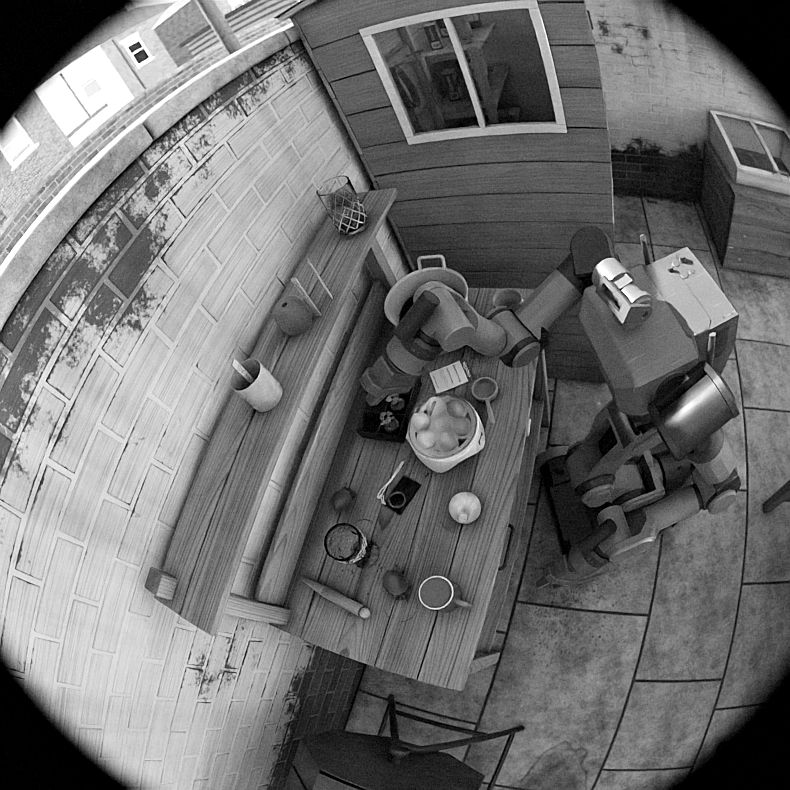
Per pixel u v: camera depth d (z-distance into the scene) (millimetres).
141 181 666
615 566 1604
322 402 1338
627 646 1394
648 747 1077
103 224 611
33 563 498
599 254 815
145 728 654
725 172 1776
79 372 612
